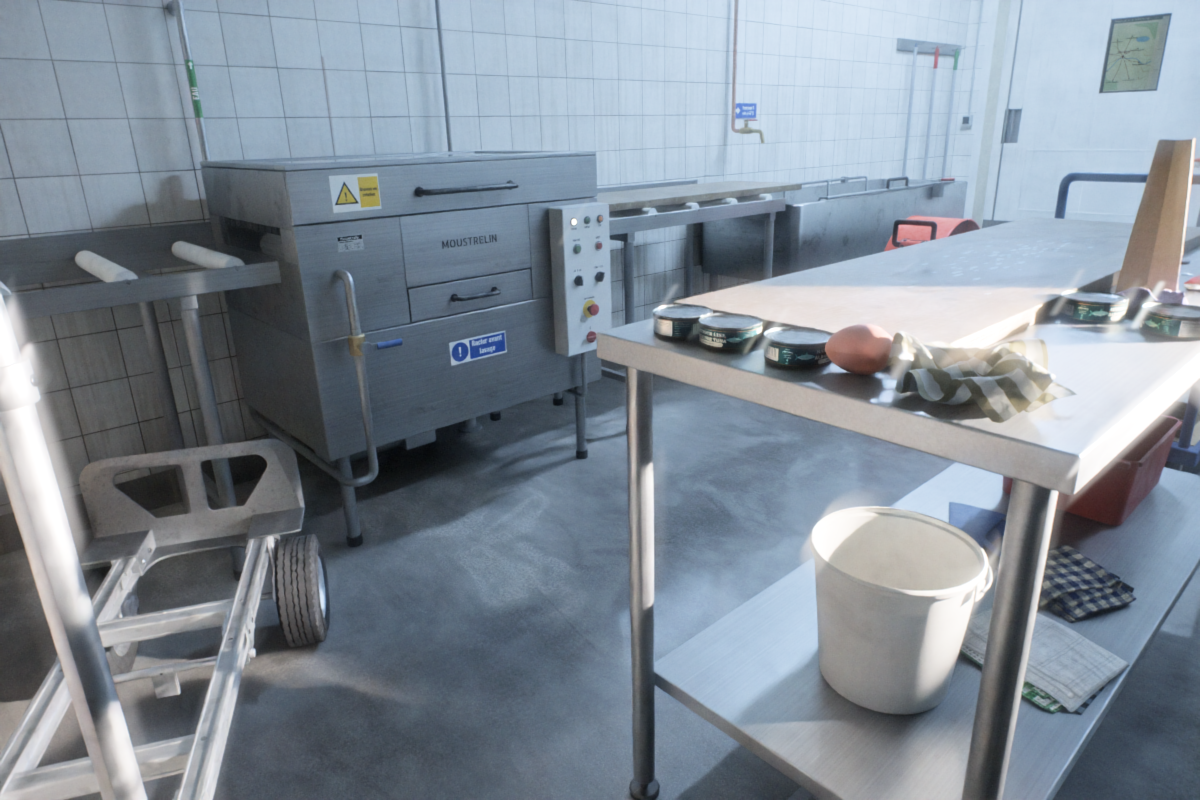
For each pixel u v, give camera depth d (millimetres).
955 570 1276
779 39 4092
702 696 1257
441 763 1455
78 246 2072
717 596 1954
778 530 2266
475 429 3057
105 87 2152
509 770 1435
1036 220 2004
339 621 1888
